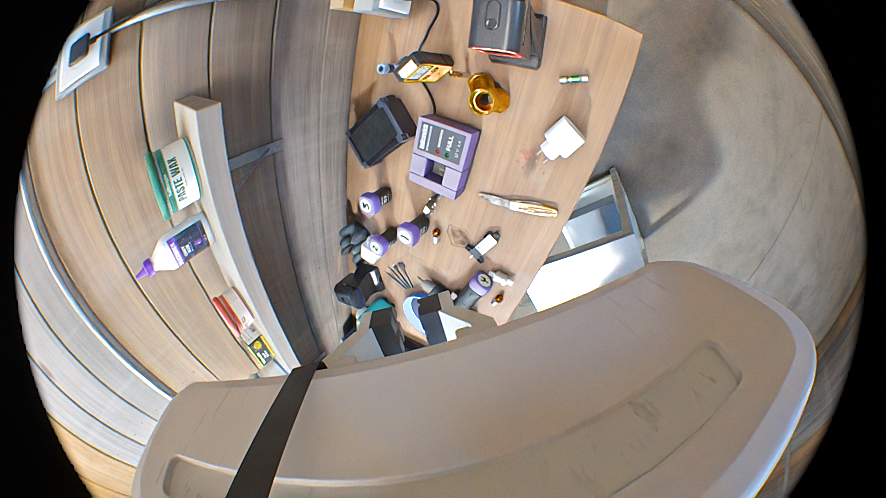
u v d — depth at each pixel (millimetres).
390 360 67
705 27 459
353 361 81
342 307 1150
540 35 341
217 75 296
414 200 701
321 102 561
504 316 749
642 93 856
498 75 441
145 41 122
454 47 446
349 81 597
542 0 317
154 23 115
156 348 345
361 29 504
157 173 198
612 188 1043
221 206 286
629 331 51
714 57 519
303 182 646
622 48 299
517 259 634
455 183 544
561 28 334
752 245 763
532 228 574
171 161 217
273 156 521
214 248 415
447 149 511
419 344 1049
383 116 551
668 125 854
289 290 777
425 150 536
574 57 354
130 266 261
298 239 725
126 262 250
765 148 524
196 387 61
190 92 265
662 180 995
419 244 774
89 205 141
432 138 514
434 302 109
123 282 247
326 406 53
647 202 1090
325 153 666
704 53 547
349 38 508
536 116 449
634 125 956
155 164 197
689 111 754
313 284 885
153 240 306
